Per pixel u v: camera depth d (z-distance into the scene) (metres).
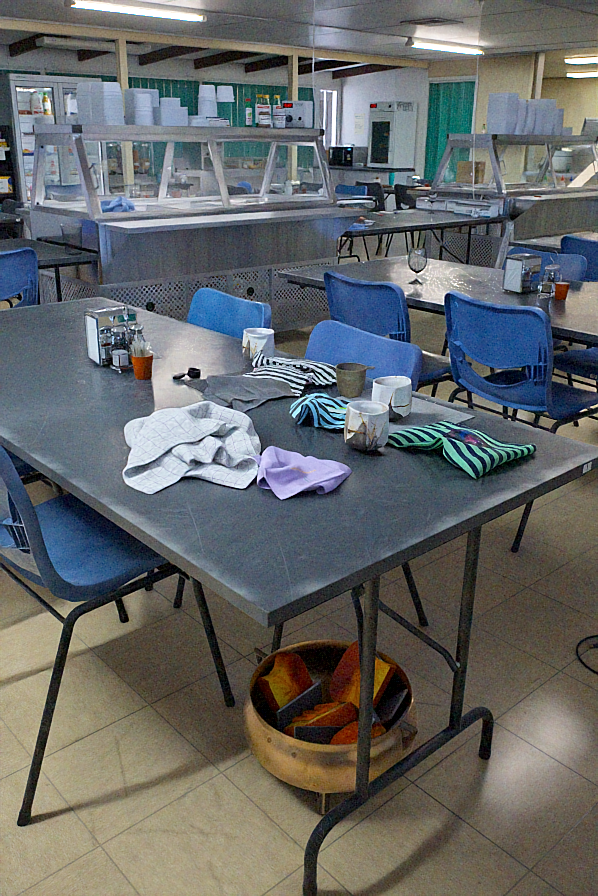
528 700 2.013
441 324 6.036
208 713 1.956
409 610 2.391
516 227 6.615
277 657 1.862
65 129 4.152
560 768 1.796
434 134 11.353
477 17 7.088
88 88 4.336
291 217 4.646
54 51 9.369
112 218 4.202
